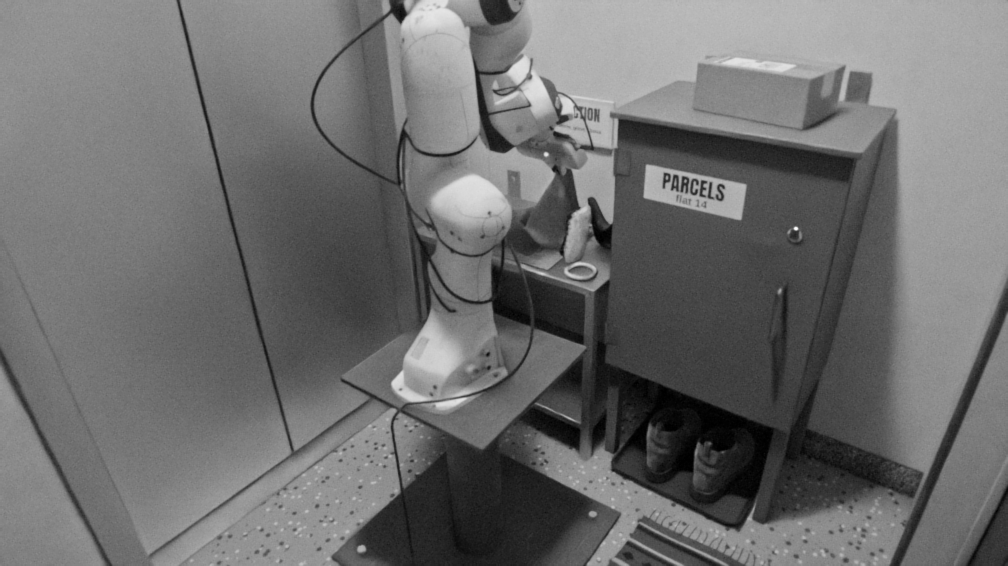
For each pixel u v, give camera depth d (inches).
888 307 55.33
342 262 66.84
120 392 51.42
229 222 55.16
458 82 36.91
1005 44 42.99
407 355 45.66
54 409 44.28
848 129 44.02
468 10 37.01
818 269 45.32
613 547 57.50
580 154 57.01
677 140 47.90
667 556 56.22
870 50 48.27
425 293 71.85
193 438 58.18
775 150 43.78
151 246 50.23
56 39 41.10
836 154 40.87
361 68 61.77
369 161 65.92
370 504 62.73
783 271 47.00
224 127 52.36
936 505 45.00
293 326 63.99
